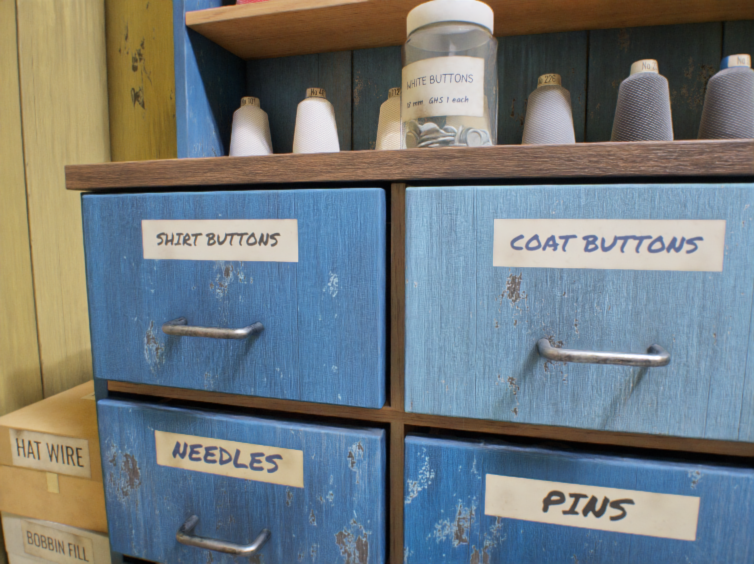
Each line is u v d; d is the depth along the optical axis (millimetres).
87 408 630
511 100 630
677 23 567
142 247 430
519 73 624
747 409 321
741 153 311
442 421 397
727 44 560
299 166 390
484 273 356
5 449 578
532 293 349
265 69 712
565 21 570
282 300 400
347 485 405
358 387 392
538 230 342
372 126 681
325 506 413
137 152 798
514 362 358
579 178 347
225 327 417
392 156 370
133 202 427
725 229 312
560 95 535
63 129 715
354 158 378
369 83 676
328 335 393
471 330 363
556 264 342
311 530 419
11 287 643
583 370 346
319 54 689
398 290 394
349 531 409
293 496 420
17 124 642
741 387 320
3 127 624
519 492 367
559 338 347
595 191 330
